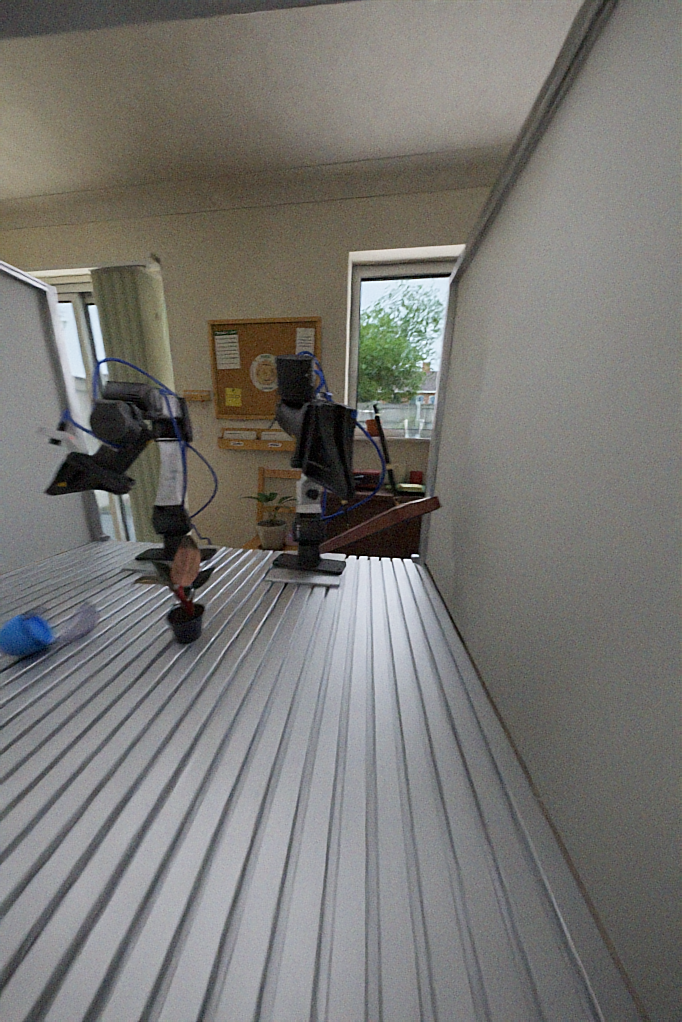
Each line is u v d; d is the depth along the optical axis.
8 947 0.183
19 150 1.280
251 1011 0.164
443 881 0.216
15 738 0.311
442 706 0.362
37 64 0.981
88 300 1.872
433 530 0.734
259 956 0.182
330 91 1.032
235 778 0.278
